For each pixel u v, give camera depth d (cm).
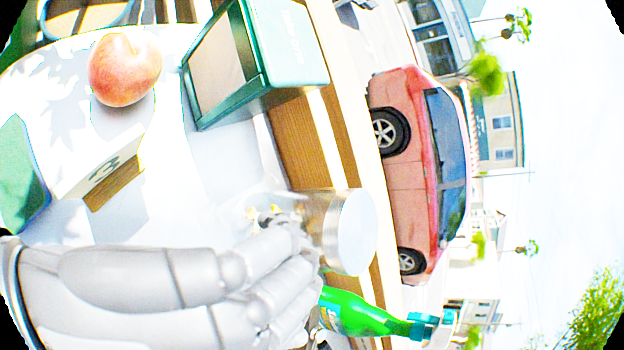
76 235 11.0
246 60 14.6
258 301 5.4
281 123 32.1
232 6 13.2
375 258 42.8
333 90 34.3
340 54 36.2
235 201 27.4
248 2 12.9
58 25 19.6
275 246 6.4
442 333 19.1
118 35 10.0
